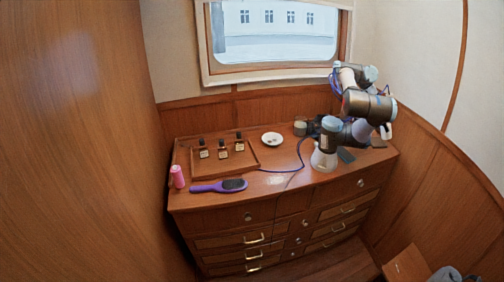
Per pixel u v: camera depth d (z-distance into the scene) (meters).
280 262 1.120
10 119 0.114
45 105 0.194
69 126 0.262
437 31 0.474
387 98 0.455
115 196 0.405
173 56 0.817
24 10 0.105
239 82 0.898
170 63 0.830
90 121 0.339
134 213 0.493
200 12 0.712
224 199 0.688
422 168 0.703
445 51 0.462
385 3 0.750
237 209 0.723
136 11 0.630
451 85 0.472
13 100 0.119
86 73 0.323
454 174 0.481
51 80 0.207
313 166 0.797
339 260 1.126
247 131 1.062
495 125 0.230
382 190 1.035
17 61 0.118
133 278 0.367
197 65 0.863
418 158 0.733
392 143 0.937
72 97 0.274
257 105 1.027
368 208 1.031
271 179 0.761
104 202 0.348
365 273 0.981
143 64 0.742
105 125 0.407
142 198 0.580
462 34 0.328
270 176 0.775
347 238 1.266
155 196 0.716
